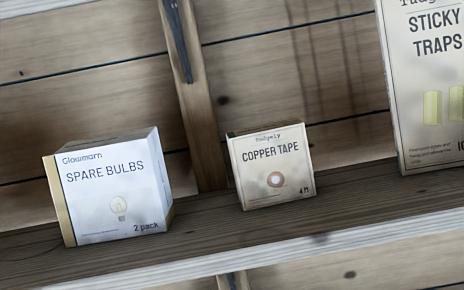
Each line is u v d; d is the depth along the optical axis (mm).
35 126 891
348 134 897
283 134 749
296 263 933
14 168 902
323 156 903
